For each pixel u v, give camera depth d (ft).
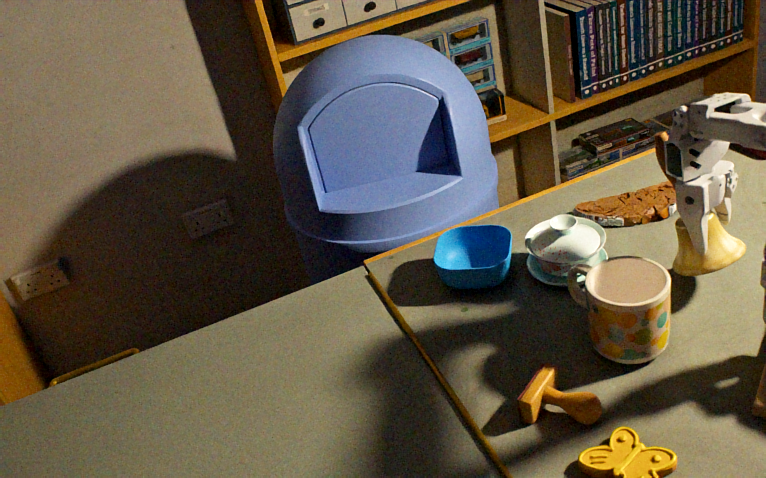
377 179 4.871
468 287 3.097
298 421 2.712
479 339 2.875
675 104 9.053
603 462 2.238
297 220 5.006
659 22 7.608
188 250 7.759
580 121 8.681
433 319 3.036
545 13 7.501
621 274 2.673
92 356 7.925
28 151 6.771
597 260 3.086
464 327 2.953
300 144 4.624
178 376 3.078
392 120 4.664
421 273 3.322
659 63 7.839
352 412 2.693
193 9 6.714
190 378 3.051
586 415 2.358
